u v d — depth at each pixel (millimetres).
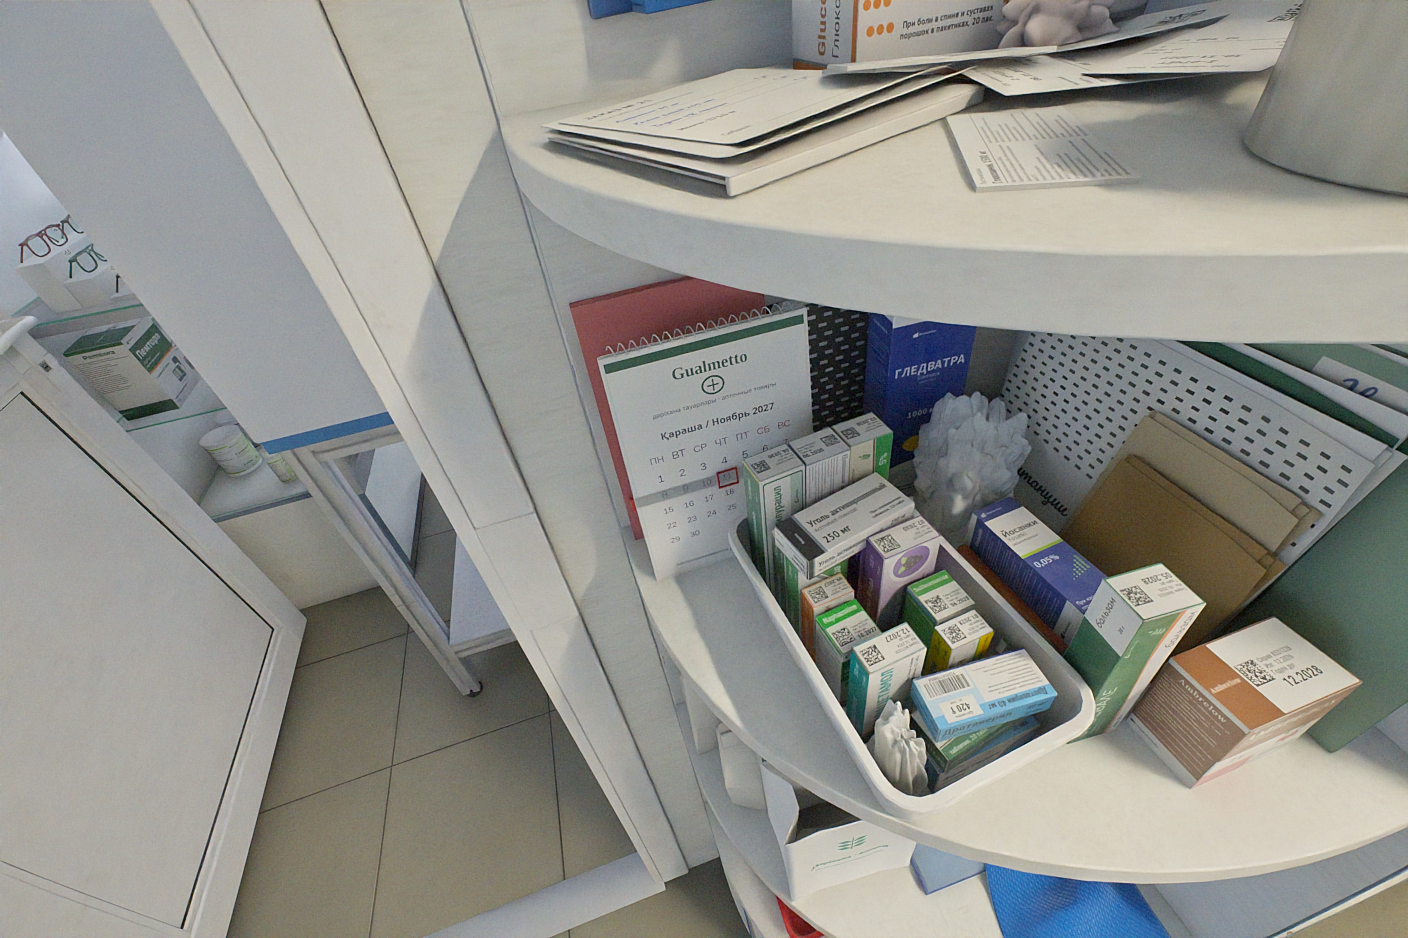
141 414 1469
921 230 151
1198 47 224
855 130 207
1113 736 393
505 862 1283
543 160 257
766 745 414
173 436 1674
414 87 336
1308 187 143
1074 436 482
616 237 216
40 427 1178
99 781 1087
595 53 351
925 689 357
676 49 361
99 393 1476
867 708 370
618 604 660
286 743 1552
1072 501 487
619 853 1270
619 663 728
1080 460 478
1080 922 593
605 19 342
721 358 436
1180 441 403
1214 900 551
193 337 866
